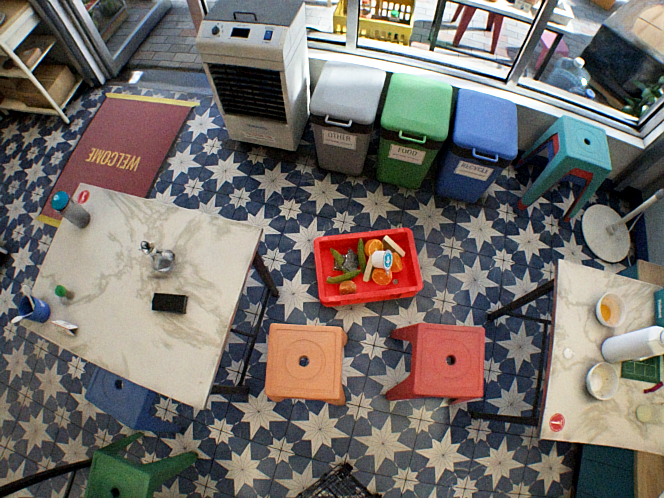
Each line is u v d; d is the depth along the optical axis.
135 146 2.261
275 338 1.378
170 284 1.155
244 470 1.568
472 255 1.970
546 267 1.939
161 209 1.258
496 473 1.539
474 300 1.877
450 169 1.834
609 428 0.954
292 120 1.893
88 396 1.270
